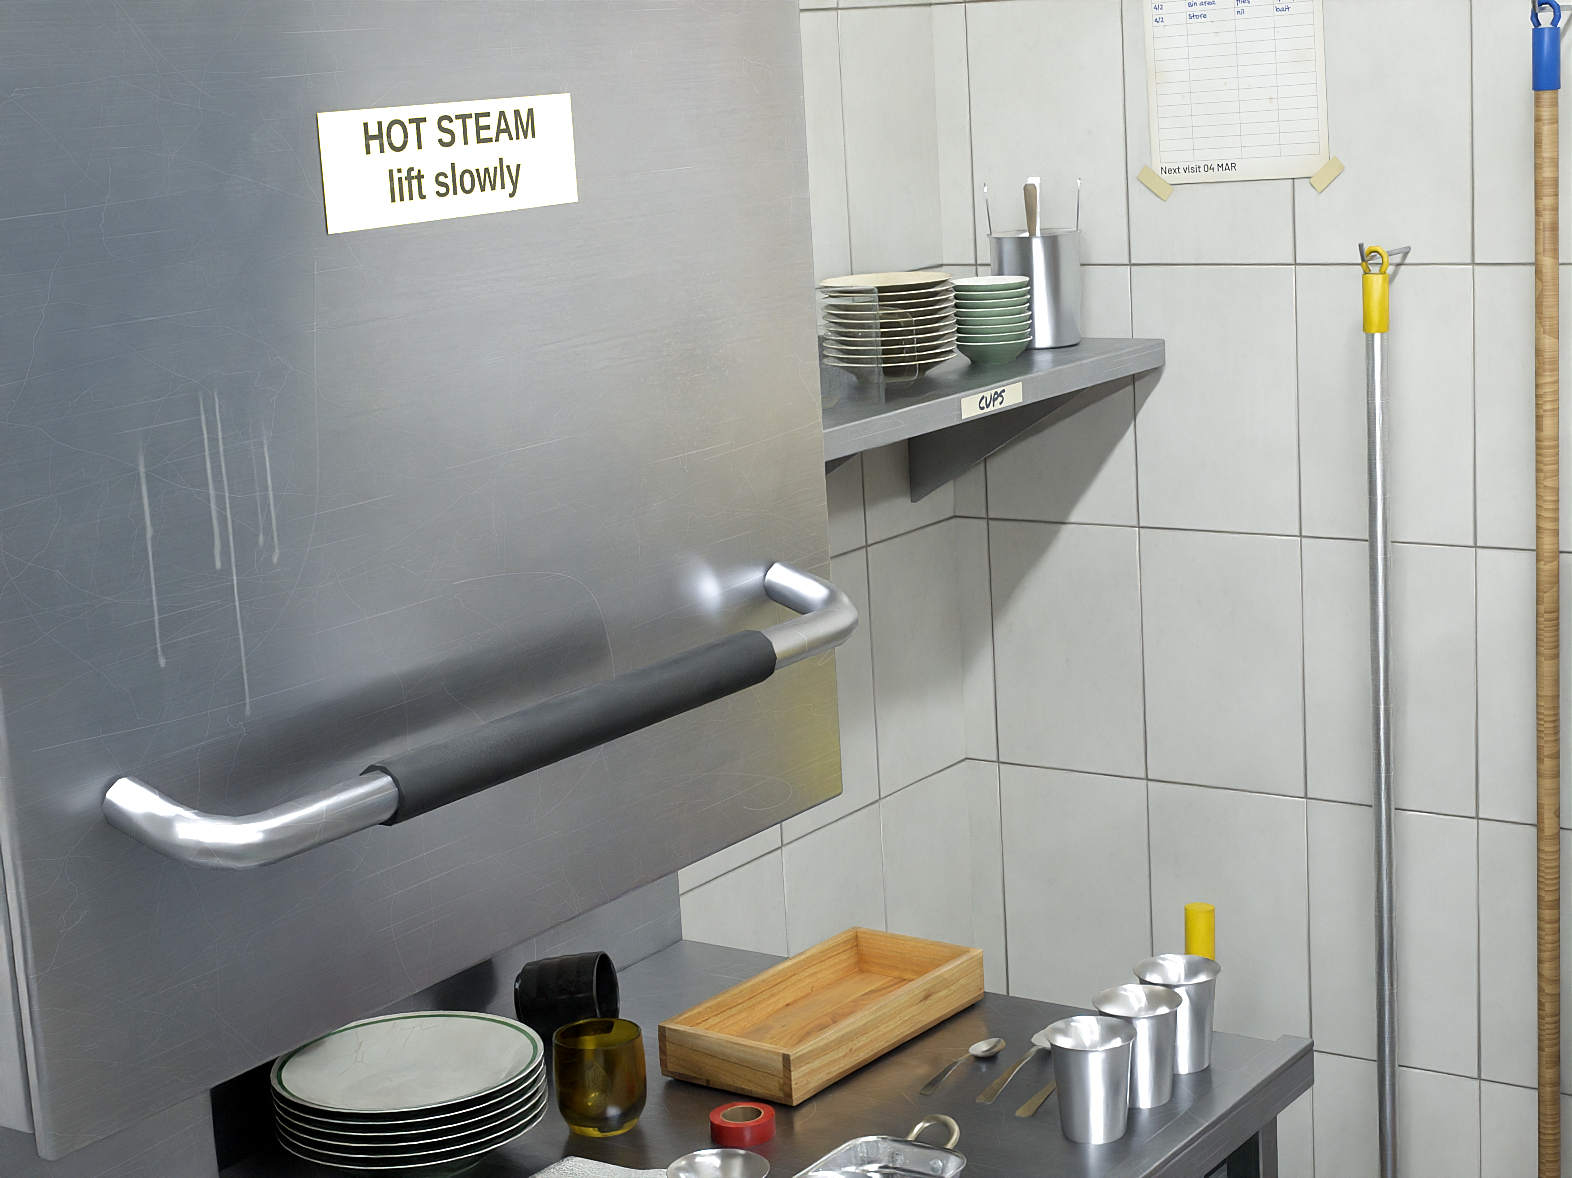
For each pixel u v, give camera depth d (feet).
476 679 4.883
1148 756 10.432
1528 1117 9.829
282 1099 7.429
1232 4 9.630
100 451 4.134
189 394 4.275
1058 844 10.743
